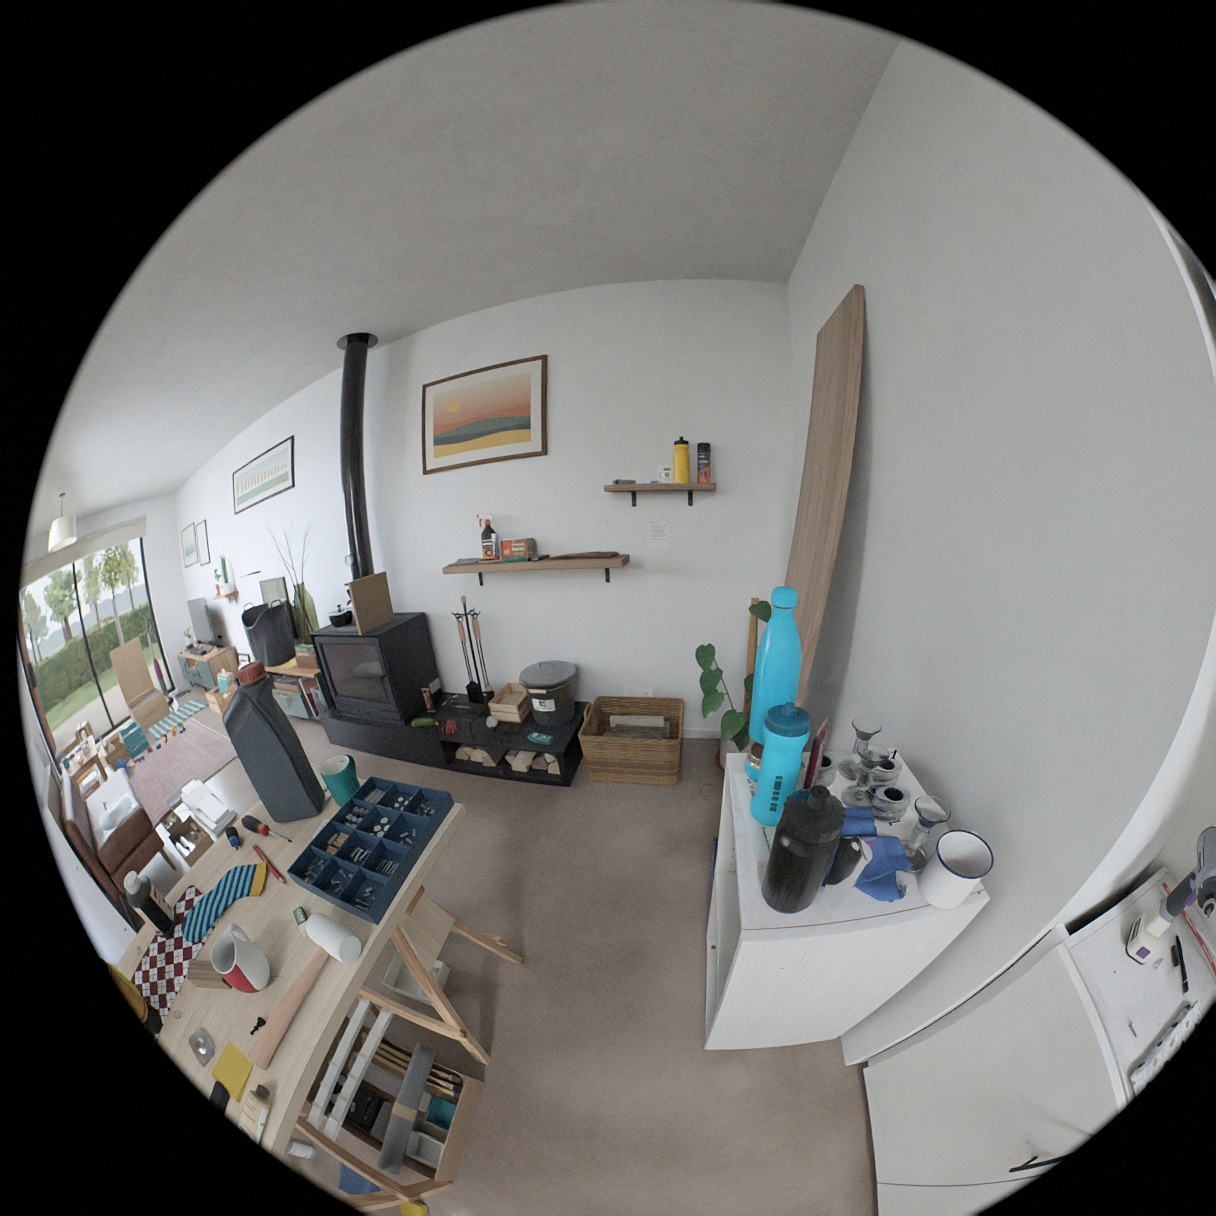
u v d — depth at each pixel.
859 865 0.348
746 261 1.177
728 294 1.391
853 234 0.608
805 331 1.235
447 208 0.594
